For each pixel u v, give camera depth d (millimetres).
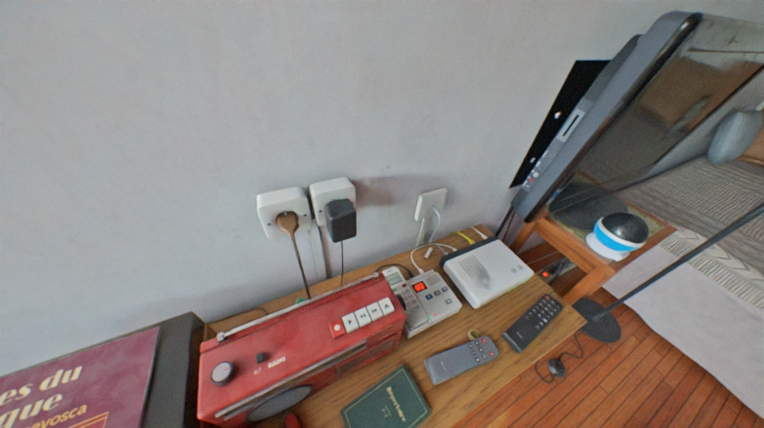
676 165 1839
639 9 543
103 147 276
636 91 487
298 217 431
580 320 589
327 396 439
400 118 435
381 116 415
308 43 302
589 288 844
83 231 319
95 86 244
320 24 296
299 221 434
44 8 203
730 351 950
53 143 256
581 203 954
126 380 331
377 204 553
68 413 302
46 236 304
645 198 1228
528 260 1220
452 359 482
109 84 247
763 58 705
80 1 209
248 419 356
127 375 335
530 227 990
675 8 601
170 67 260
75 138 261
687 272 1007
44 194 278
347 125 396
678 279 1034
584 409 910
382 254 701
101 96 250
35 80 225
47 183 273
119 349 358
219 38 263
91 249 338
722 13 721
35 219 289
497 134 593
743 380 933
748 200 1299
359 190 500
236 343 344
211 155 332
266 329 361
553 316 568
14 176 258
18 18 201
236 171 361
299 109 347
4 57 209
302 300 541
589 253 808
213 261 445
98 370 337
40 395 313
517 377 972
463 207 745
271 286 565
